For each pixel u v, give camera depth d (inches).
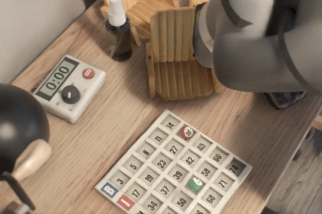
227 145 24.75
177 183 23.09
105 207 22.87
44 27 27.64
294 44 14.86
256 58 15.95
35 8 26.01
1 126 20.22
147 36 28.01
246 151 24.59
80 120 25.33
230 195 22.83
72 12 29.37
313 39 14.40
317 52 14.42
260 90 17.64
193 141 24.29
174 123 25.16
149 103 25.97
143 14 28.96
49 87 25.18
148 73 25.37
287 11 16.95
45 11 26.93
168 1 29.20
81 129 25.05
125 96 26.17
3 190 23.20
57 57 27.45
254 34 16.75
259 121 25.54
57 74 25.62
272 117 25.68
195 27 21.09
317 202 60.72
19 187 14.15
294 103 25.87
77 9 29.68
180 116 25.59
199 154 23.93
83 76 25.56
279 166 24.19
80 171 23.81
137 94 26.26
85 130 25.02
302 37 14.66
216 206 22.52
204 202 22.62
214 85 26.13
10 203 22.27
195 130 24.64
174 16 25.00
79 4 29.59
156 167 23.51
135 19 28.67
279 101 24.90
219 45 17.45
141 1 29.46
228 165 23.97
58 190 23.26
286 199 60.84
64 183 23.46
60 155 24.24
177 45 26.31
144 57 27.59
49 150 14.56
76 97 24.48
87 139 24.75
